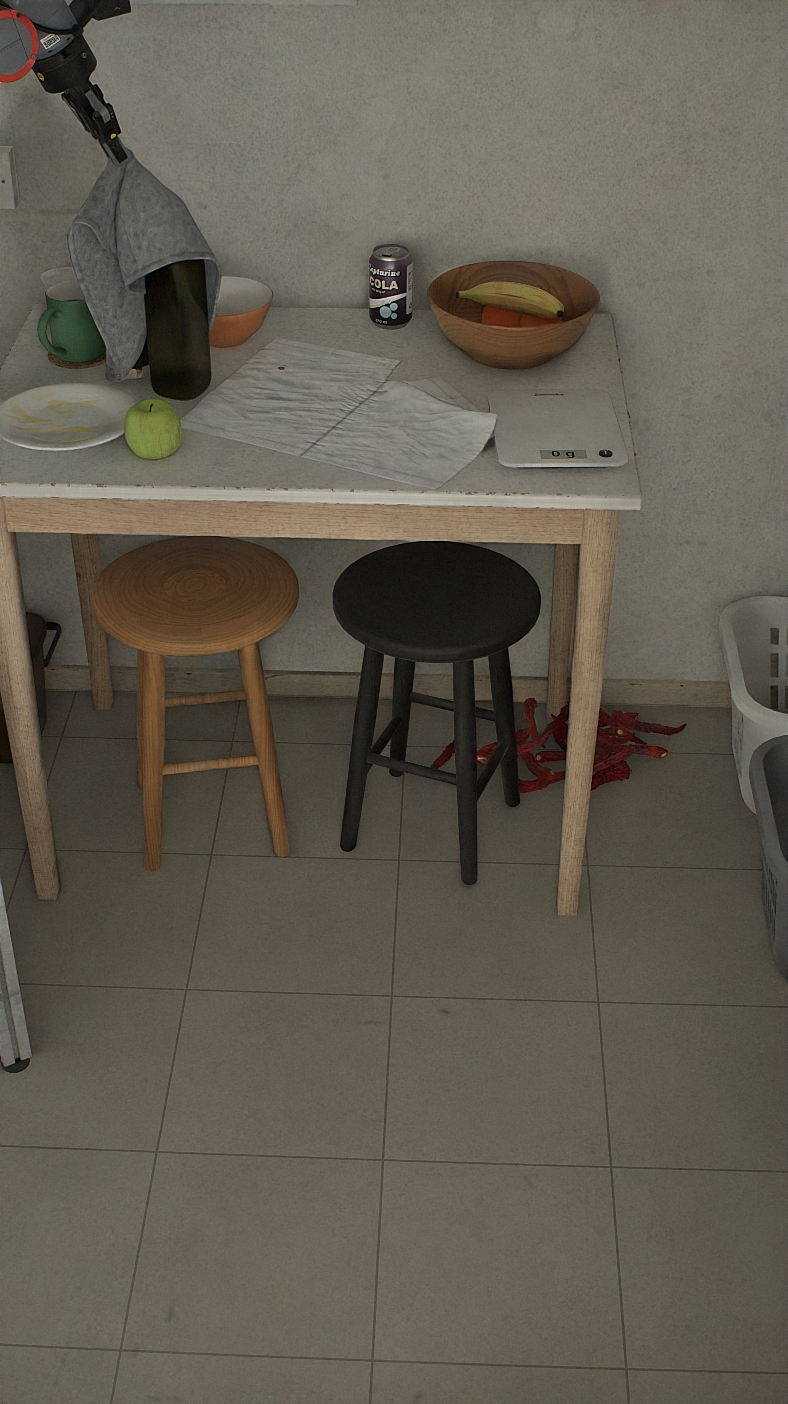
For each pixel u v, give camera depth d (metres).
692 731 3.032
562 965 2.562
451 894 2.689
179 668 3.098
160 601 2.537
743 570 2.936
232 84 2.490
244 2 2.411
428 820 2.834
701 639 3.022
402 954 2.581
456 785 2.627
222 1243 2.160
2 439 2.307
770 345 2.694
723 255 2.611
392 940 2.605
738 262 2.617
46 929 2.622
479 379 2.458
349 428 2.328
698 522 2.885
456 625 2.487
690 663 3.052
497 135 2.518
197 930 2.622
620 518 2.887
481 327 2.389
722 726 3.044
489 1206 2.208
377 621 2.495
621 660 3.055
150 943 2.598
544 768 2.885
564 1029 2.458
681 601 2.978
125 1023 2.465
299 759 2.965
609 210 2.578
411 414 2.356
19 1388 1.992
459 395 2.411
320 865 2.743
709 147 2.515
